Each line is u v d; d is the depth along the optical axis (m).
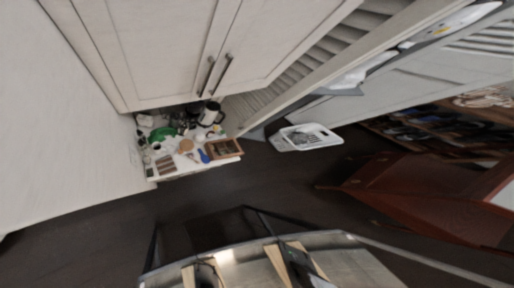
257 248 0.732
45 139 0.146
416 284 1.349
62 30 0.254
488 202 1.009
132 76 0.365
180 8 0.264
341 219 1.509
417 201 1.311
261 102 0.779
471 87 1.276
